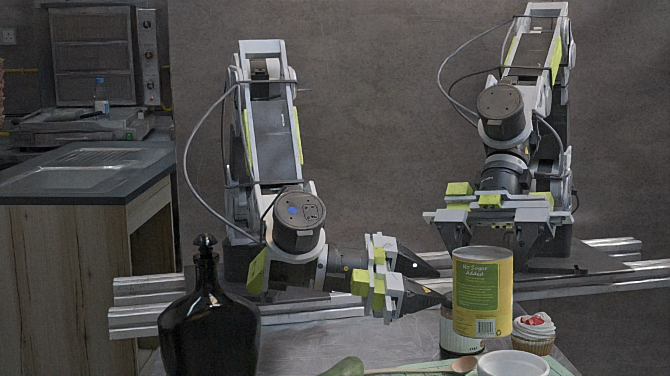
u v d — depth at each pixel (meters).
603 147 1.662
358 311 1.333
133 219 2.559
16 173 2.874
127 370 2.604
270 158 1.067
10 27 4.219
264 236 1.032
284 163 1.069
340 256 0.989
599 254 1.498
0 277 2.567
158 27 4.095
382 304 0.953
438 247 1.675
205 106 1.568
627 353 1.768
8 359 2.628
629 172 1.679
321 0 1.546
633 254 1.600
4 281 2.569
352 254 0.994
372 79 1.587
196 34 1.537
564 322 1.738
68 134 3.617
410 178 1.637
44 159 3.148
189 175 1.594
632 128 1.659
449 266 1.527
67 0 3.703
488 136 1.087
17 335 2.607
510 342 1.223
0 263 2.557
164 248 3.018
